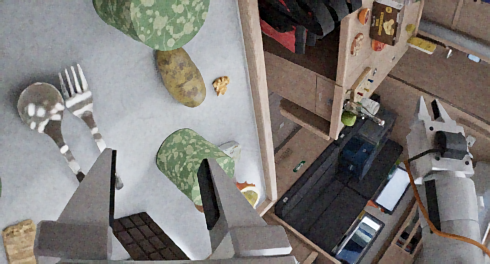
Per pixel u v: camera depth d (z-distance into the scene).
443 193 0.308
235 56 0.440
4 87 0.228
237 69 0.457
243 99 0.505
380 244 2.840
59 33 0.245
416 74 2.736
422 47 1.806
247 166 0.625
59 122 0.279
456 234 0.280
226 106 0.481
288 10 0.399
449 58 2.661
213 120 0.473
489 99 2.353
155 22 0.228
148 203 0.451
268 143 0.601
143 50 0.323
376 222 2.996
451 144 0.328
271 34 0.562
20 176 0.275
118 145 0.359
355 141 2.821
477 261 0.259
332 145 2.726
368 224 3.138
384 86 2.971
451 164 0.332
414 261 2.422
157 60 0.328
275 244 0.104
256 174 0.673
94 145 0.332
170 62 0.324
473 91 2.444
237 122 0.524
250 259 0.084
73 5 0.242
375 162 3.169
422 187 0.337
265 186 0.737
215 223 0.117
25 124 0.258
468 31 1.980
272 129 2.576
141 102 0.355
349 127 2.840
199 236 0.619
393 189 3.201
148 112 0.371
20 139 0.260
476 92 2.428
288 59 1.525
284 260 0.088
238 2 0.387
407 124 3.037
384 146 3.284
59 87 0.270
